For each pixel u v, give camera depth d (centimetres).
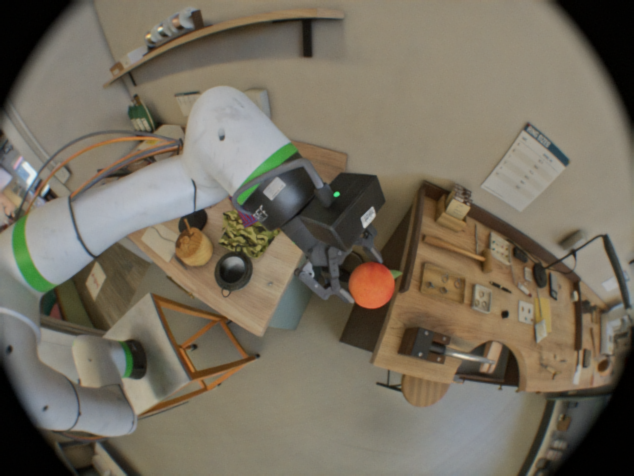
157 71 53.9
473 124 36.0
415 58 30.3
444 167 52.1
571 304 36.8
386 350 41.3
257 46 40.4
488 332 40.3
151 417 79.7
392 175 65.6
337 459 77.6
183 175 24.2
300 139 69.5
